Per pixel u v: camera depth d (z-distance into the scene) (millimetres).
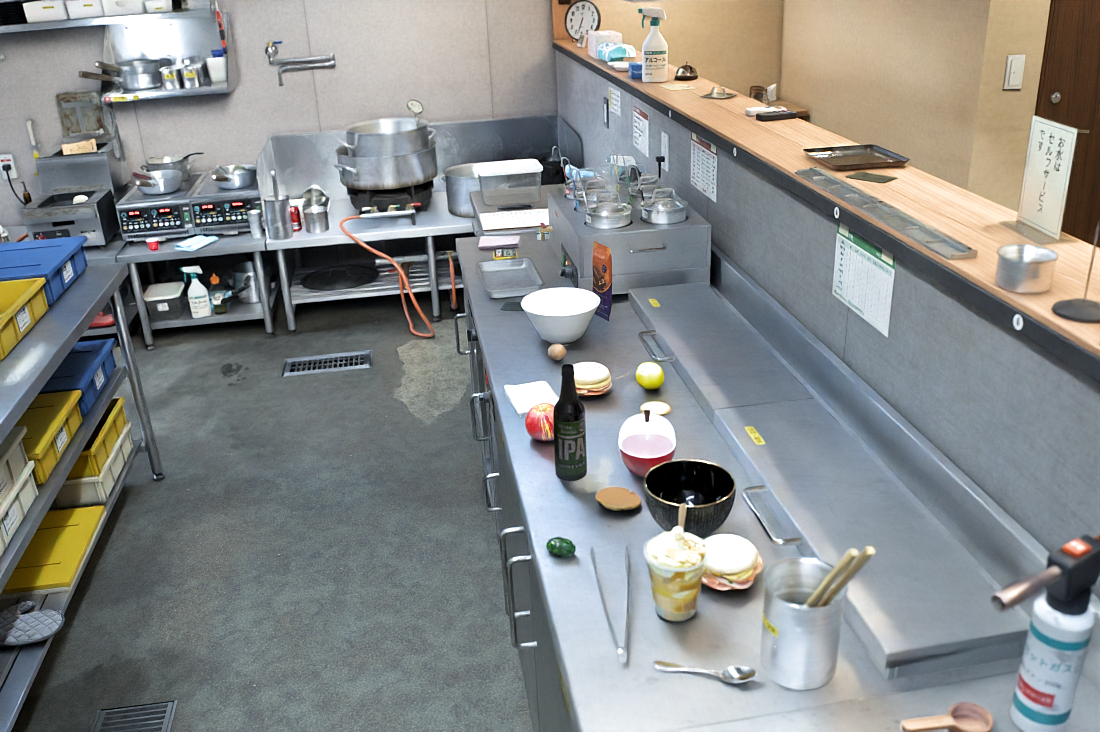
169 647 2578
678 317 2342
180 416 3873
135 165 4881
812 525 1509
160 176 4644
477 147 5070
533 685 1992
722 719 1209
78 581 2625
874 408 1779
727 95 3046
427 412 3814
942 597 1332
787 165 2138
